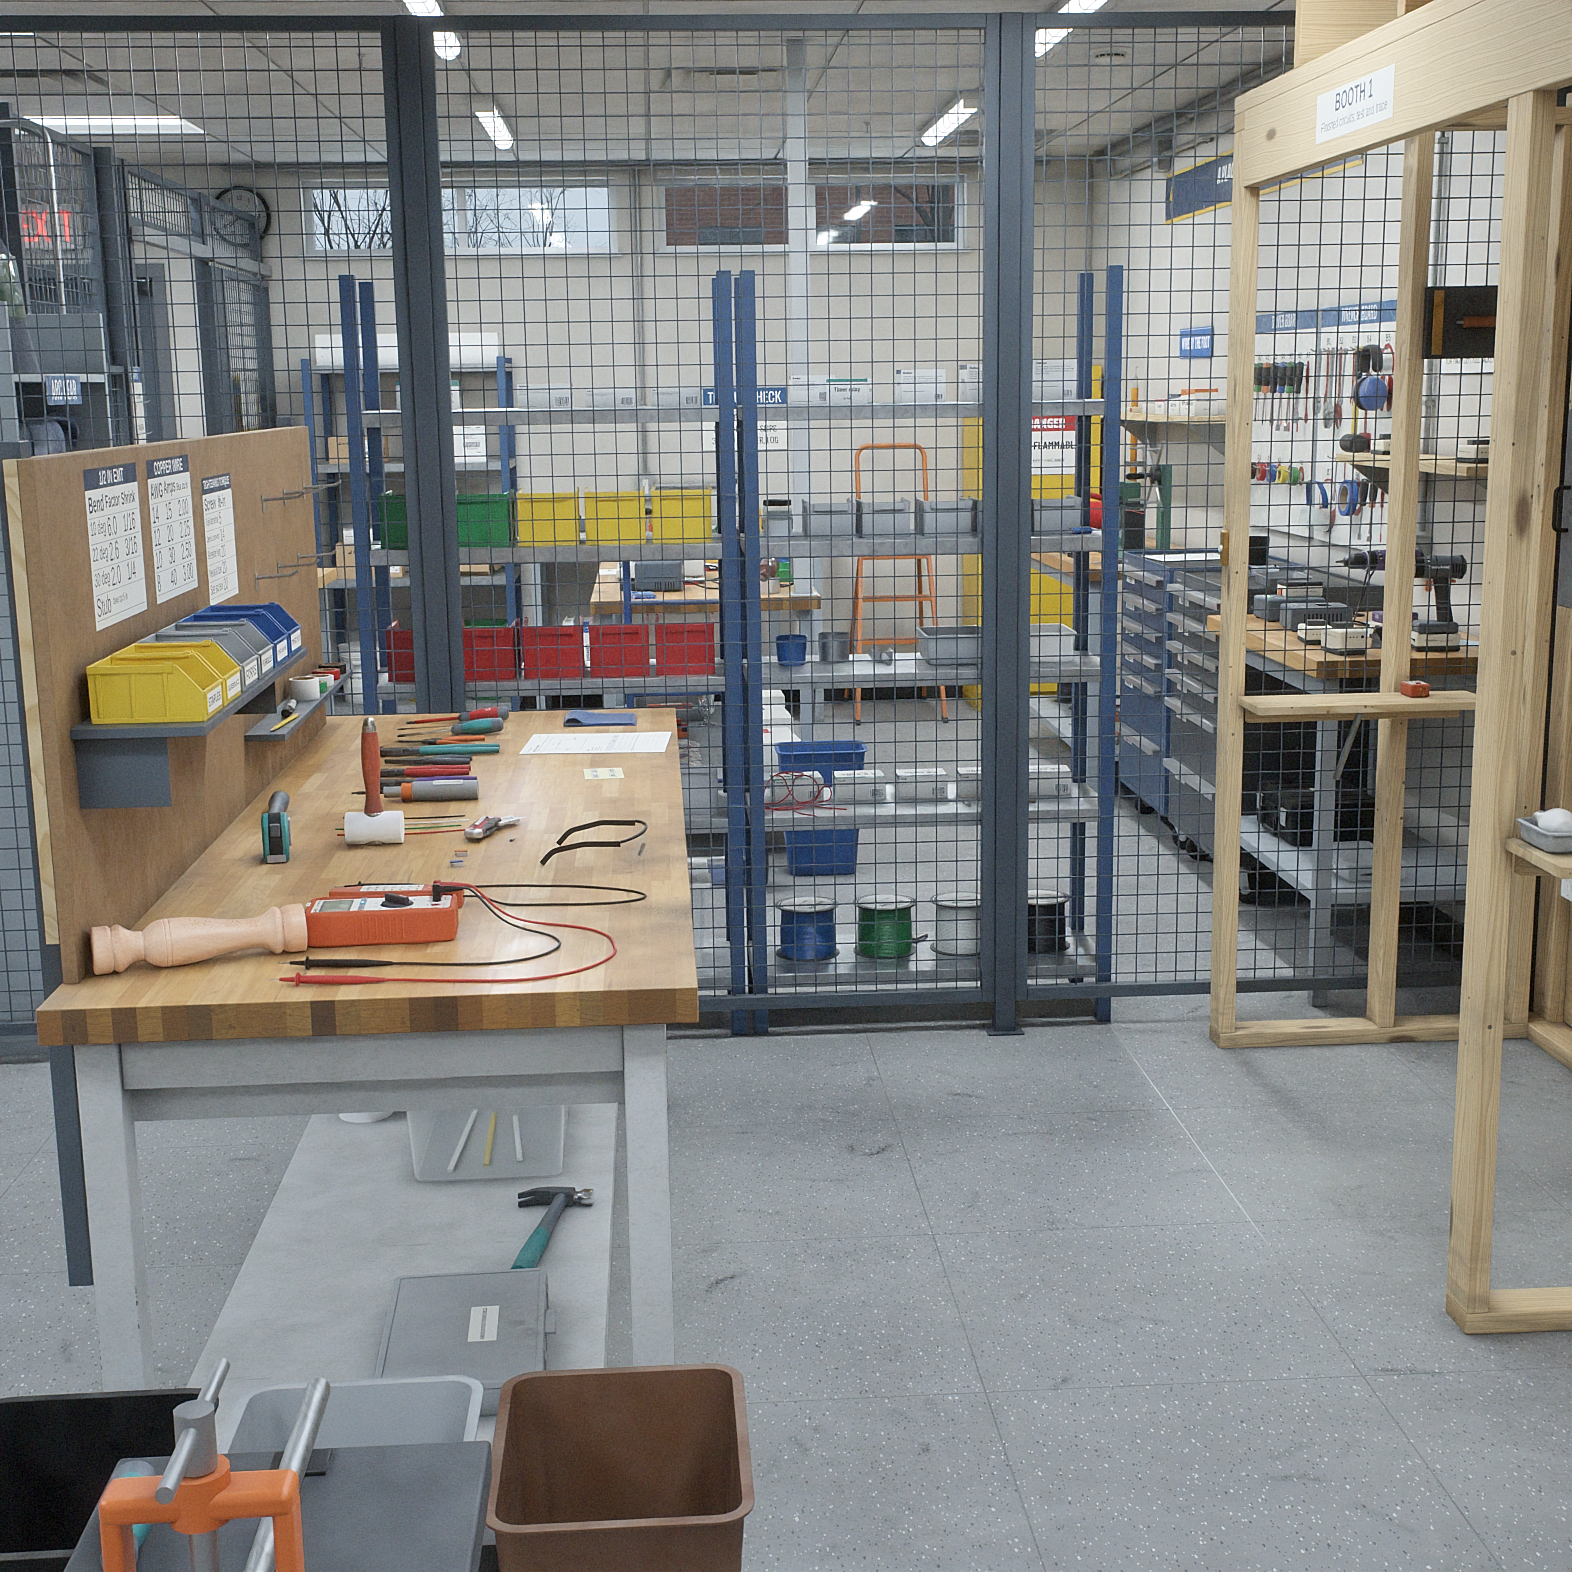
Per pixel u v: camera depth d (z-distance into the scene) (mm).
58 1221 3988
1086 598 5233
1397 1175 4109
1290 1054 4846
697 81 7329
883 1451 3081
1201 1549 2814
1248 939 5837
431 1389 2365
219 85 7170
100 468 2590
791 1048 4944
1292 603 5659
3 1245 3881
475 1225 3390
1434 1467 3016
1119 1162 4196
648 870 2952
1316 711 4572
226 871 2988
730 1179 4138
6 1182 4190
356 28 4495
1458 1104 3424
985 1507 2925
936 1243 3817
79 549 2486
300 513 4047
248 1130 4458
